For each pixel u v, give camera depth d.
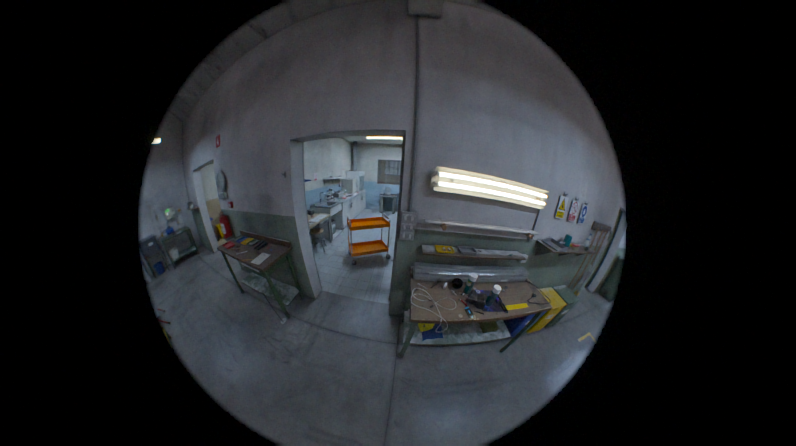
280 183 1.261
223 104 0.948
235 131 1.097
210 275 1.629
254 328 1.144
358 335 1.396
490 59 0.553
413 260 1.333
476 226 0.993
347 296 1.970
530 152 0.791
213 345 0.675
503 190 0.930
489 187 0.948
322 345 1.209
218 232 2.873
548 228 0.968
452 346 1.222
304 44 0.671
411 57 0.694
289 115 0.994
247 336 1.009
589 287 1.182
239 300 1.434
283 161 1.171
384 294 2.060
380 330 1.481
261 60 0.720
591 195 0.668
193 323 0.724
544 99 0.546
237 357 0.725
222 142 1.172
